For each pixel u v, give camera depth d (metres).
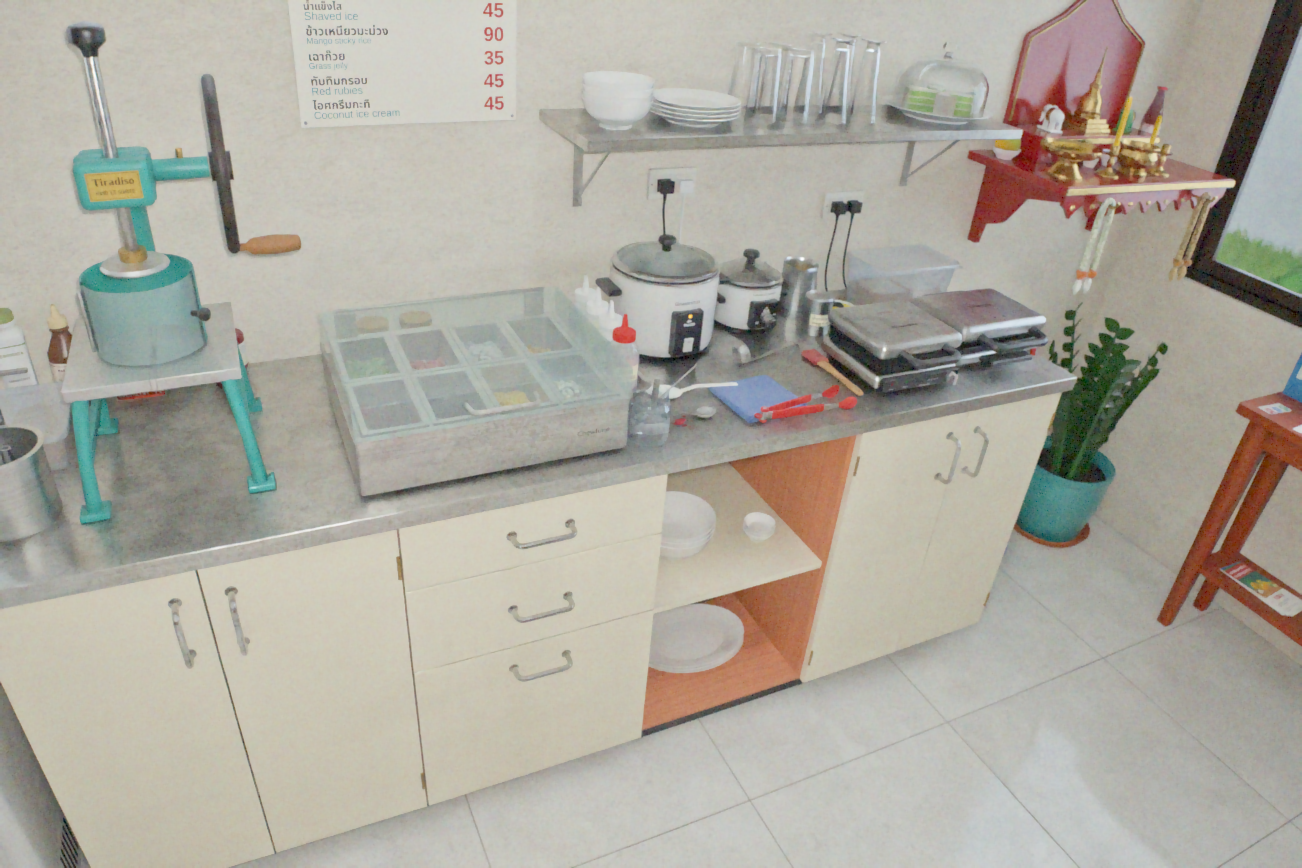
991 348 1.941
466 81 1.693
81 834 1.473
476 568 1.555
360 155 1.684
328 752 1.627
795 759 2.114
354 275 1.799
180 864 1.610
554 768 2.043
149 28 1.427
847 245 2.288
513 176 1.839
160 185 1.557
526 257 1.946
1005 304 2.087
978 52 2.187
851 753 2.140
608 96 1.610
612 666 1.851
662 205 2.026
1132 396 2.645
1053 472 2.879
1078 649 2.507
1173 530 2.827
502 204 1.859
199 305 1.365
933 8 2.065
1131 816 2.025
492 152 1.793
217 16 1.462
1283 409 2.237
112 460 1.465
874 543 2.033
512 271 1.948
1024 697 2.334
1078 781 2.106
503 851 1.851
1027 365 2.061
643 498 1.643
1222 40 2.408
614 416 1.558
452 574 1.538
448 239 1.847
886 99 2.070
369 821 1.774
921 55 2.119
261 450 1.525
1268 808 2.060
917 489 1.999
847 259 2.348
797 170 2.136
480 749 1.806
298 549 1.377
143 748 1.440
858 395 1.862
